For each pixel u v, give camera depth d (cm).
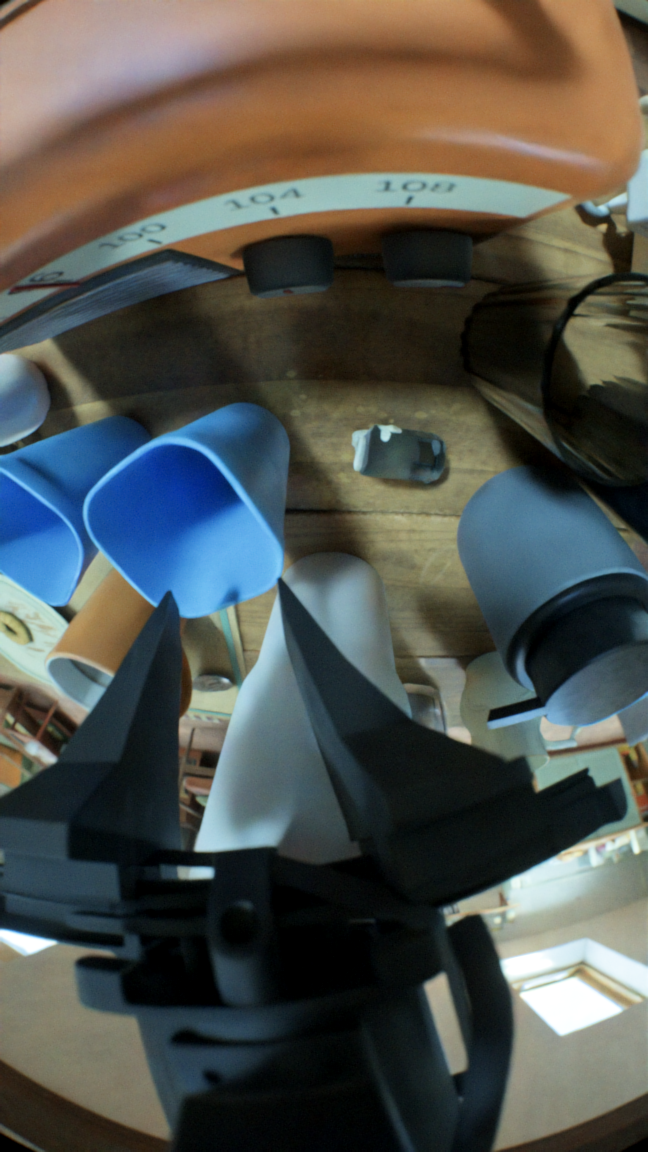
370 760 5.8
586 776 7.0
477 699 26.1
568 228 10.5
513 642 13.0
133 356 16.2
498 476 17.5
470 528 17.9
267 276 8.7
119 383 17.1
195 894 5.1
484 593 15.8
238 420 13.3
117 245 5.2
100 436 15.1
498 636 14.3
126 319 14.8
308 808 10.4
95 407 17.9
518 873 5.5
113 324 14.9
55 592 14.6
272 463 14.0
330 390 17.4
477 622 27.2
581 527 12.6
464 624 27.4
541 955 134.4
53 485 11.3
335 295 14.3
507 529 15.0
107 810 5.1
